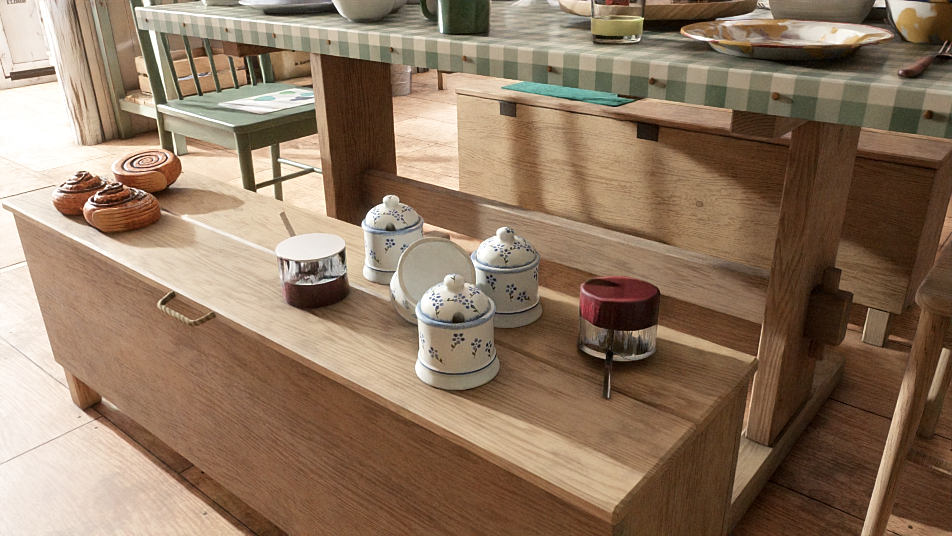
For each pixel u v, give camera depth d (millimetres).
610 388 802
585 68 983
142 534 1248
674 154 1911
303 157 3254
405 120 3830
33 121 3957
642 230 2045
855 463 1378
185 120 2078
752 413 1327
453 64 1125
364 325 950
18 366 1736
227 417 1114
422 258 893
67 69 3359
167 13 1581
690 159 1888
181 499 1323
